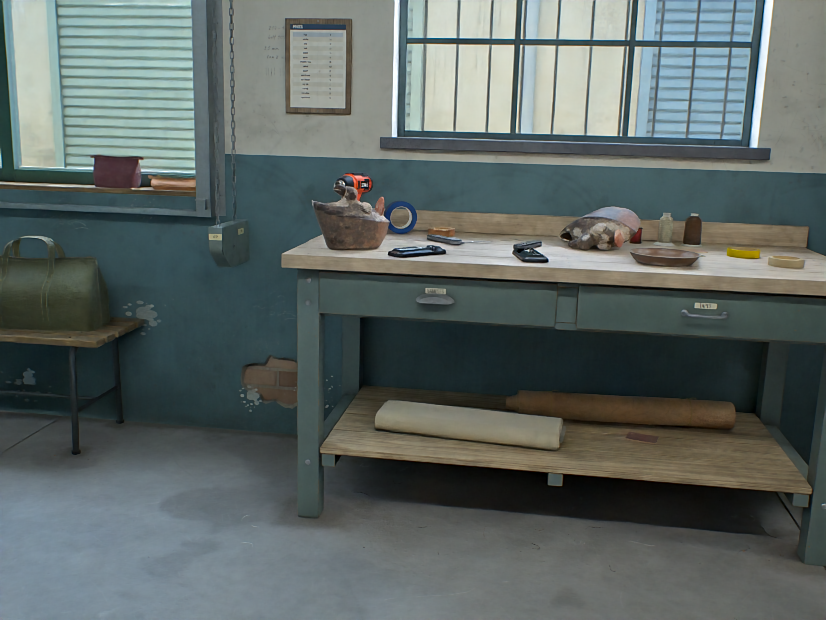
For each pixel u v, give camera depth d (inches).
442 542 101.04
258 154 126.66
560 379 126.61
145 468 120.17
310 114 124.27
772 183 116.54
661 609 88.06
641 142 122.60
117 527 102.56
